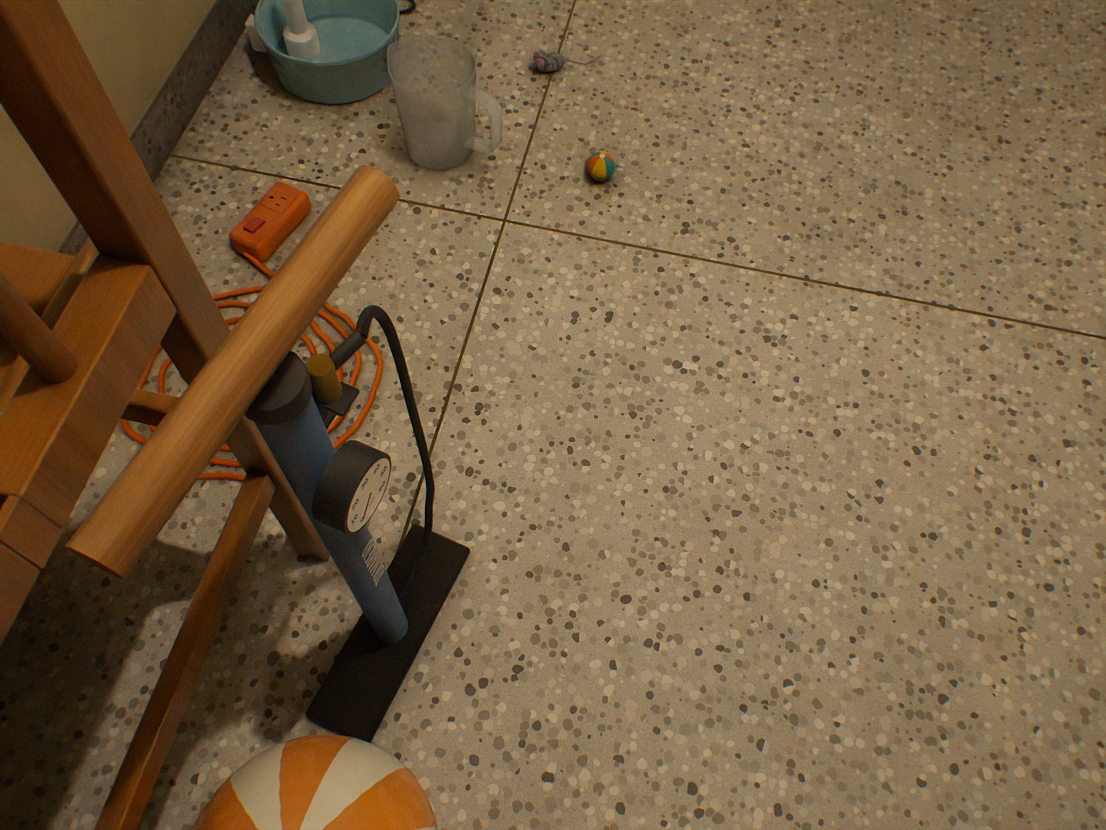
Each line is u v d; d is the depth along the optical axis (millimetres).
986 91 1336
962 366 1091
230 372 408
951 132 1290
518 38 1349
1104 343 1117
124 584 914
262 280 1109
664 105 1292
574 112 1277
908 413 1055
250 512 717
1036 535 985
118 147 434
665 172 1227
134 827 623
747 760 857
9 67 371
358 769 670
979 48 1384
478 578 934
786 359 1085
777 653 909
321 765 664
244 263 1120
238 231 1102
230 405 405
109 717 851
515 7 1384
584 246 1157
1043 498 1008
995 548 975
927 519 989
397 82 1291
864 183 1233
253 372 414
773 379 1070
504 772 842
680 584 940
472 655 894
